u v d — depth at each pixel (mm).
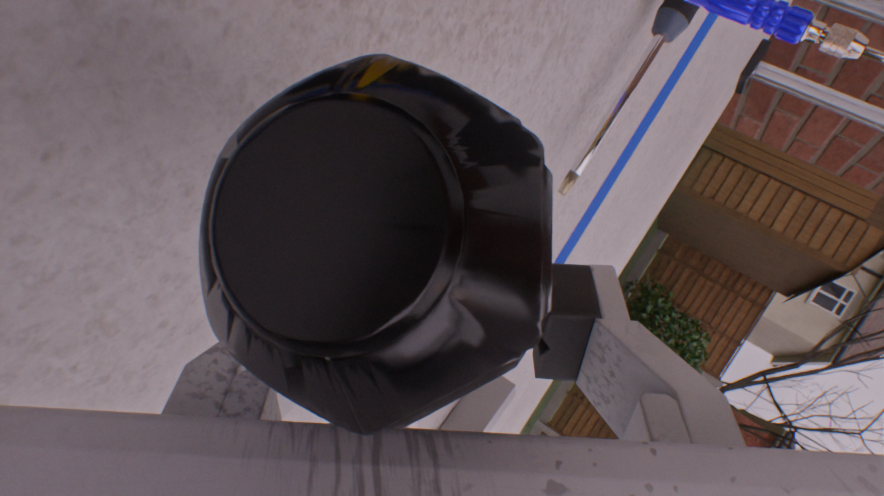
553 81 264
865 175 1491
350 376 50
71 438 70
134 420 73
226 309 53
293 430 73
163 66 106
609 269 114
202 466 68
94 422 72
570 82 283
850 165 1493
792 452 75
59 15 88
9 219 98
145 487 65
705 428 85
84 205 108
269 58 125
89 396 133
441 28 171
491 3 187
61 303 115
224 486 66
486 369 54
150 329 138
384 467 69
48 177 100
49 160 98
